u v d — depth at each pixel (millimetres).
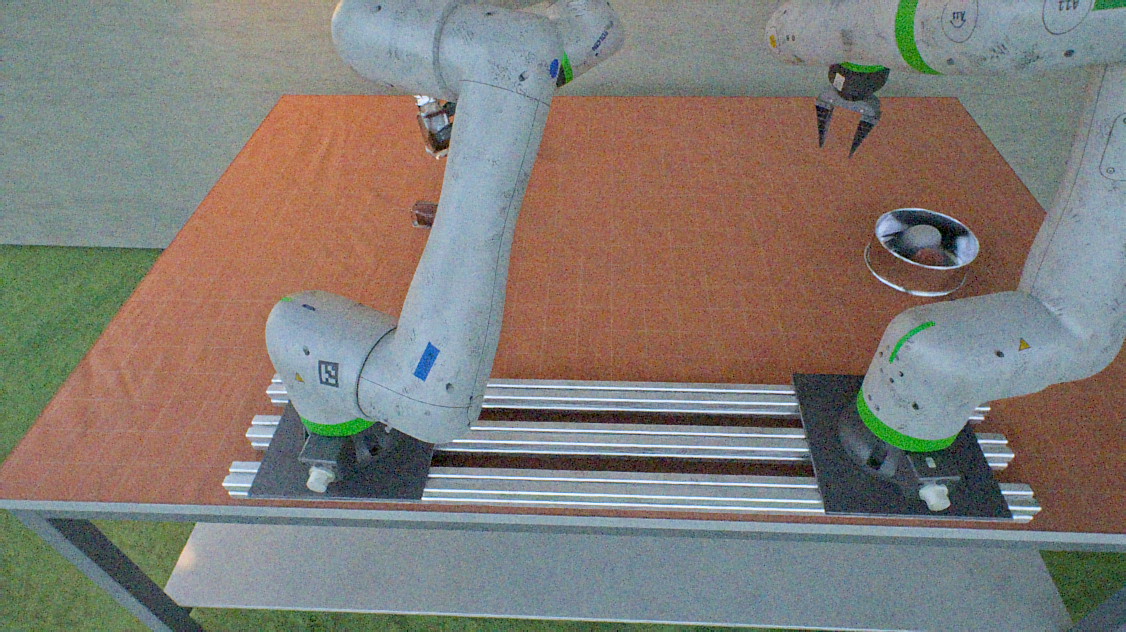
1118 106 724
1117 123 730
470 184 750
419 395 780
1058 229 812
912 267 1254
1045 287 835
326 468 919
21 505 1015
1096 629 1226
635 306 1278
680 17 1905
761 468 1020
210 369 1183
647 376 1154
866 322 1237
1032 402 1100
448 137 1116
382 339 822
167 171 2389
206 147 2308
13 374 2196
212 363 1194
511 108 732
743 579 1423
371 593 1416
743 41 1942
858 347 1193
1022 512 928
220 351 1214
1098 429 1060
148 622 1361
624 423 1084
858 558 1451
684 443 1006
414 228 1467
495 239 772
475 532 1510
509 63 721
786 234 1428
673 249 1399
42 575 1708
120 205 2511
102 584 1236
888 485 943
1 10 2017
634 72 2026
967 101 2026
